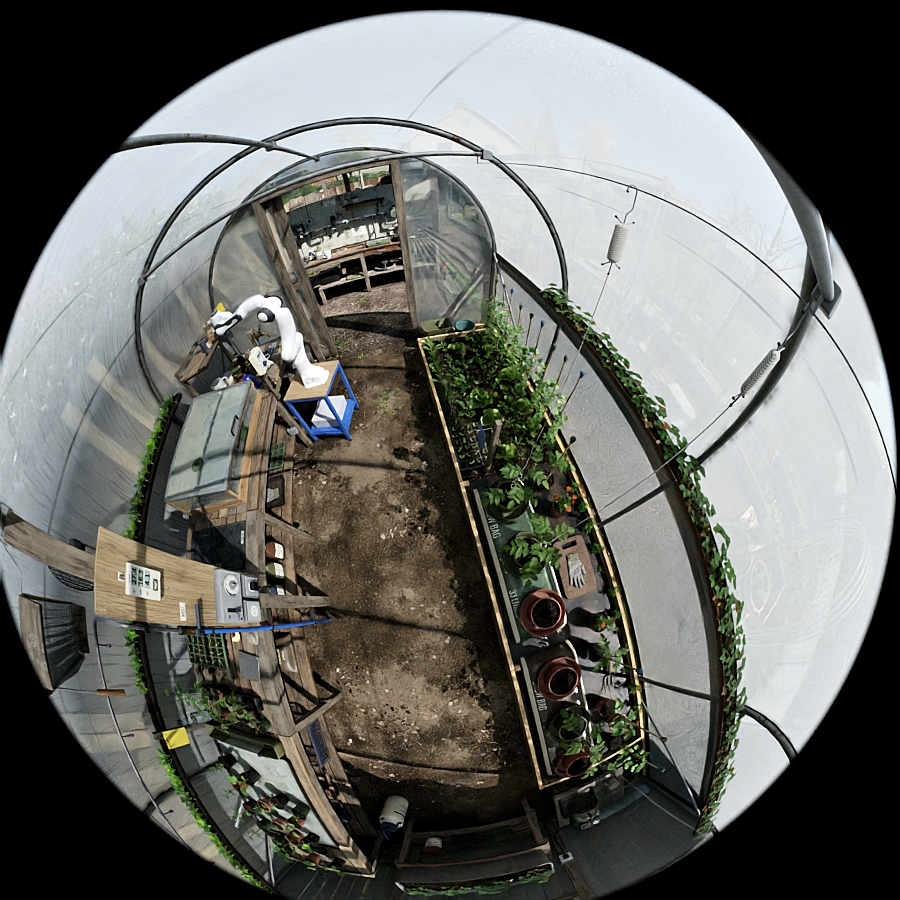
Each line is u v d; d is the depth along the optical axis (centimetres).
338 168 48.1
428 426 225.2
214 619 59.3
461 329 273.0
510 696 128.9
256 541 108.7
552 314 160.4
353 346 282.9
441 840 48.4
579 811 44.6
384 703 129.3
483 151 50.1
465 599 162.5
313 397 167.8
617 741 80.5
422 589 166.6
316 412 206.4
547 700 106.0
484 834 51.2
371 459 212.6
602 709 96.3
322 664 141.2
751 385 16.4
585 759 73.3
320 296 361.5
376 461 211.4
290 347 137.8
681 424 182.6
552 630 121.8
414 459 211.1
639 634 121.4
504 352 223.6
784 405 214.8
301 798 41.8
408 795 87.7
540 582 139.8
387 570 172.8
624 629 124.3
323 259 280.7
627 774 71.5
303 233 246.1
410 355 268.4
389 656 145.6
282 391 205.7
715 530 57.8
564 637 131.6
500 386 212.9
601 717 99.9
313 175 47.3
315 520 190.7
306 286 190.4
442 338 251.6
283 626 101.7
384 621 156.9
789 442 196.0
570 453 193.5
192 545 105.6
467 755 107.6
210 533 109.3
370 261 358.0
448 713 125.7
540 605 124.7
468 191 135.4
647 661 109.0
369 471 207.6
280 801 34.2
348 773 96.0
